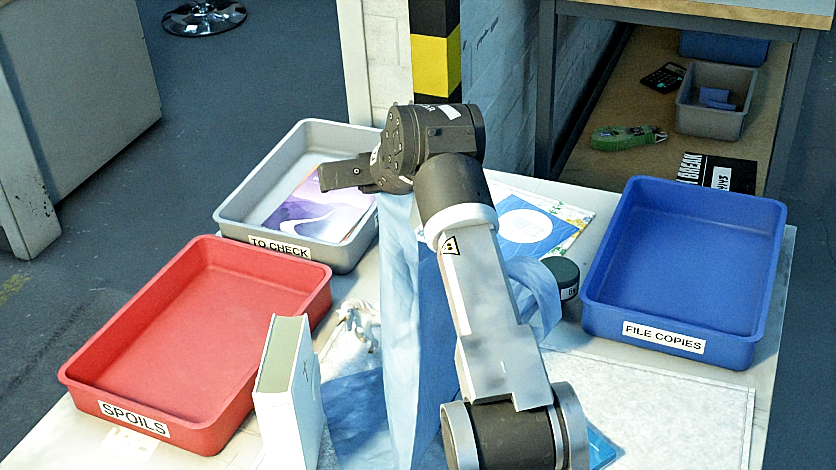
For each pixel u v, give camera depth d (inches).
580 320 52.00
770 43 131.76
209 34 163.08
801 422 87.48
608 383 47.96
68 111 120.44
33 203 111.94
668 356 49.43
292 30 163.40
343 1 73.02
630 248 56.69
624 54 131.27
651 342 49.37
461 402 24.66
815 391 90.47
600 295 53.37
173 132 136.85
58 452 46.21
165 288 53.67
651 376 48.20
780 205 55.47
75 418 47.97
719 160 108.22
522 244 57.39
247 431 46.70
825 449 84.82
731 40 125.26
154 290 52.74
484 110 86.17
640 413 46.24
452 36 72.83
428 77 74.41
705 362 48.67
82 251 114.55
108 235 116.97
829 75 140.83
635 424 45.69
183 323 53.22
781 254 55.76
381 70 76.08
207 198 122.53
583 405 46.85
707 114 110.34
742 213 57.05
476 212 26.63
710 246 56.46
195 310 54.07
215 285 55.81
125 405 45.14
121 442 46.53
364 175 33.84
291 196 62.59
